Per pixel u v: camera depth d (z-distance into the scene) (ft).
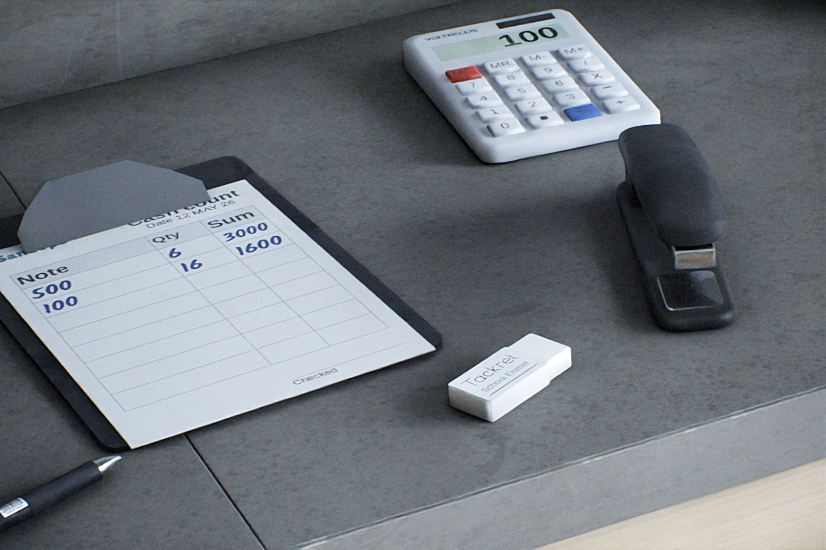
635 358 3.576
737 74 4.404
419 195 4.077
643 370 3.545
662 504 3.451
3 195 4.186
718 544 3.613
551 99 4.265
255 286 3.818
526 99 4.270
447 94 4.302
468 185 4.097
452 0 4.777
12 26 4.423
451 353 3.625
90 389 3.582
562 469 3.341
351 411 3.504
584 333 3.648
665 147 3.799
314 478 3.360
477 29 4.512
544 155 4.175
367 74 4.517
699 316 3.621
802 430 3.492
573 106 4.239
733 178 4.052
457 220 3.990
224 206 4.064
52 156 4.306
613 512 3.420
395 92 4.439
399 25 4.705
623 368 3.554
